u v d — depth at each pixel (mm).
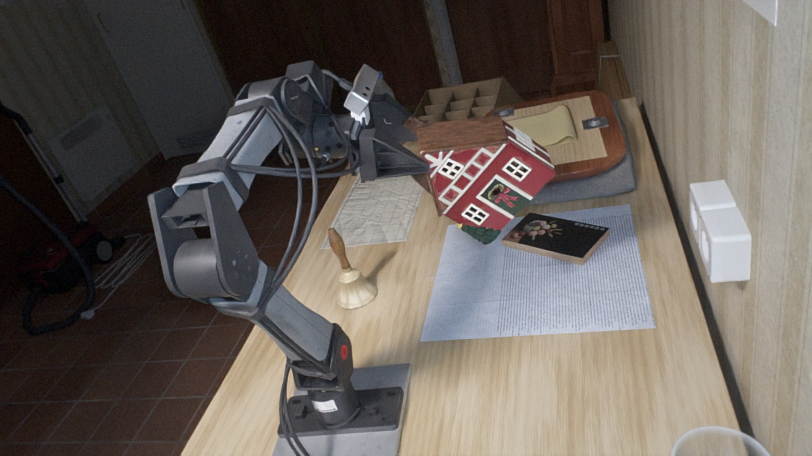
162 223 639
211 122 4457
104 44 4256
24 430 2348
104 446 2154
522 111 1580
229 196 638
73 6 4028
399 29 3863
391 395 909
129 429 2196
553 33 2683
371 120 870
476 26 3733
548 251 1118
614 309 967
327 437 886
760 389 703
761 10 535
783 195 537
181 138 4590
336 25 3927
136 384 2410
